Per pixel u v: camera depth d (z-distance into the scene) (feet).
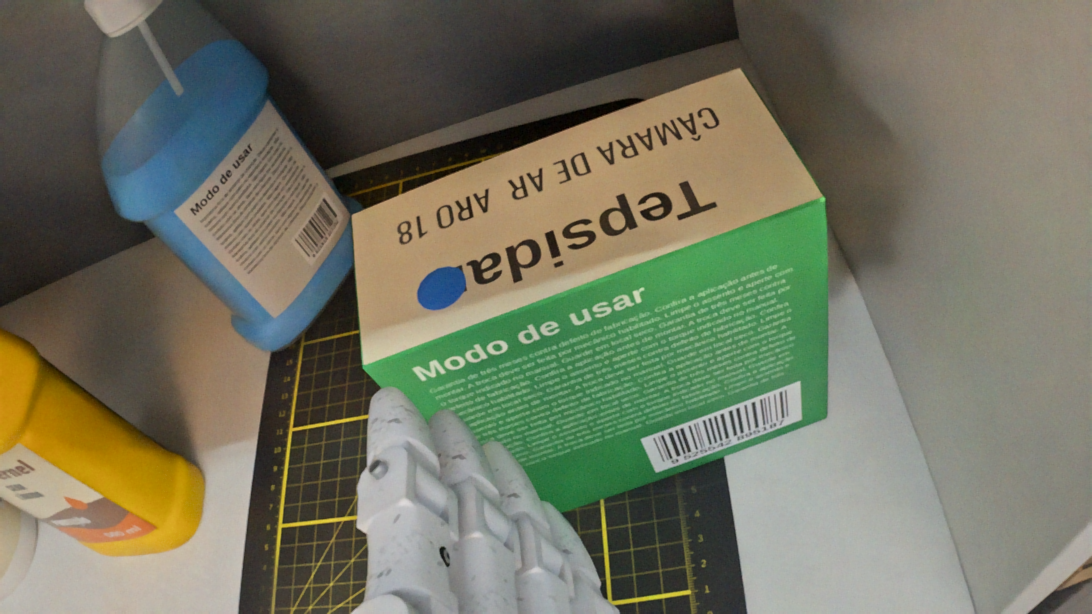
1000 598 0.698
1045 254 0.463
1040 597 0.686
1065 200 0.414
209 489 1.220
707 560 0.930
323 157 1.559
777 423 0.955
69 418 0.962
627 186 0.716
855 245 1.031
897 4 0.595
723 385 0.850
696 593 0.911
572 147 0.765
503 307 0.681
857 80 0.789
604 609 0.570
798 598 0.877
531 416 0.812
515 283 0.692
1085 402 0.446
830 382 1.016
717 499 0.970
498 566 0.463
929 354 0.808
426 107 1.496
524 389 0.770
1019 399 0.569
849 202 0.996
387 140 1.549
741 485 0.978
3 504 1.219
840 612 0.851
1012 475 0.616
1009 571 0.660
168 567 1.157
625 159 0.736
